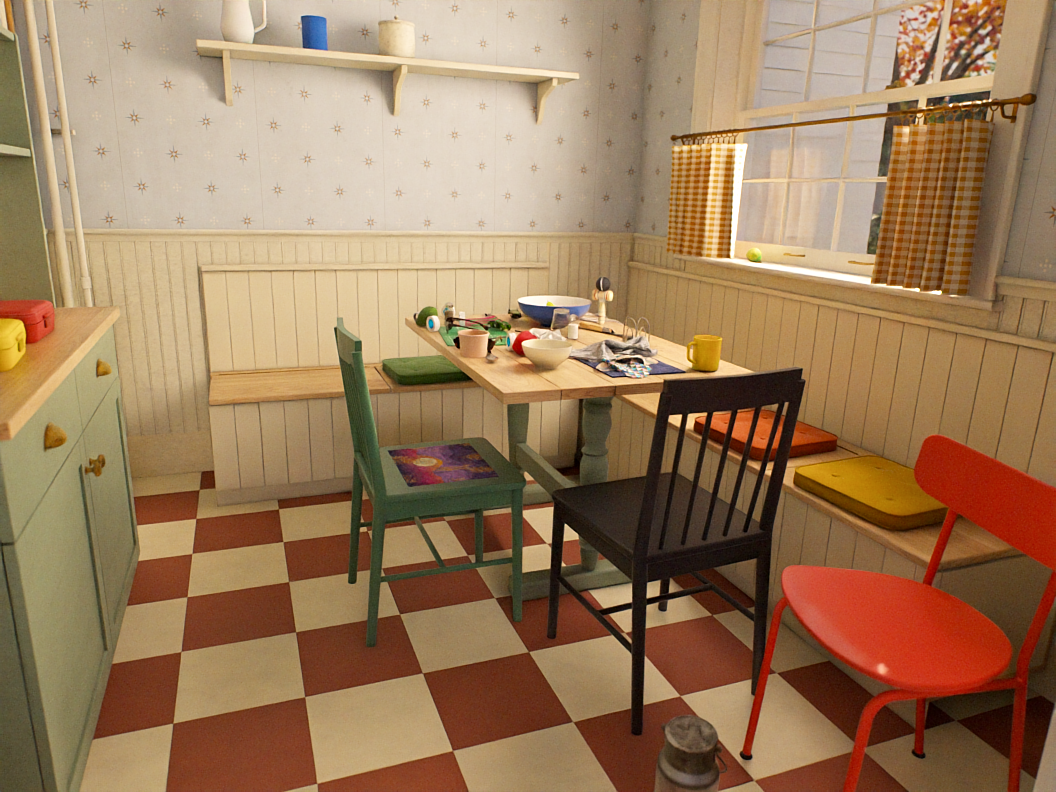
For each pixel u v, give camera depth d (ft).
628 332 9.162
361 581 8.062
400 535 9.160
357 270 11.022
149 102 9.612
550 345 7.396
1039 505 4.500
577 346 8.234
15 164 6.678
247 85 9.952
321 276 10.864
